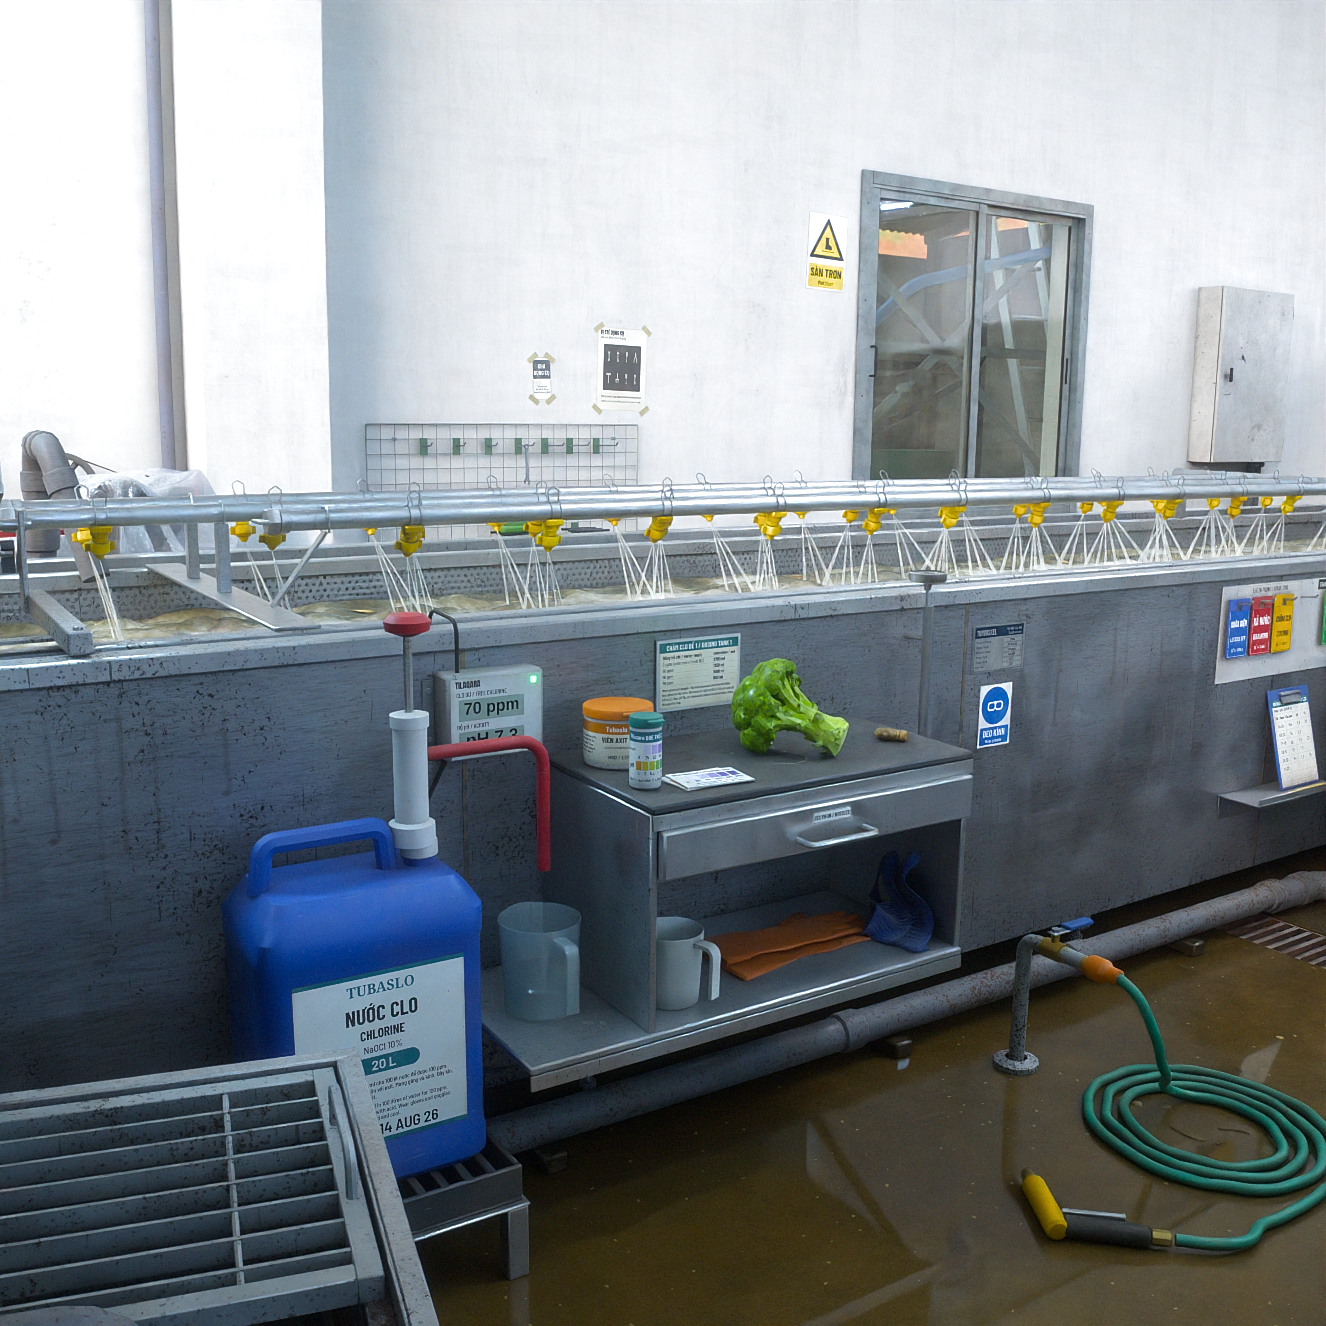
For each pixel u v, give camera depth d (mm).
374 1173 1077
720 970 1983
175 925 1717
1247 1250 1781
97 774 1633
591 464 4838
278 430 3956
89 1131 1137
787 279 5174
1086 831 2702
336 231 4197
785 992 1909
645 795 1765
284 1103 1195
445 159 4351
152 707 1657
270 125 3794
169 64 3843
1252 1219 1853
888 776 1930
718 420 5106
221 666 1688
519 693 1879
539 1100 2180
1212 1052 2360
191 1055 1756
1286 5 6579
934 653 2382
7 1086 1631
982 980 2465
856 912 2222
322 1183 1093
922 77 5375
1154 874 2855
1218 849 2974
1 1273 1192
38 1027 1641
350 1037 1592
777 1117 2136
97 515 2106
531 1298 1680
